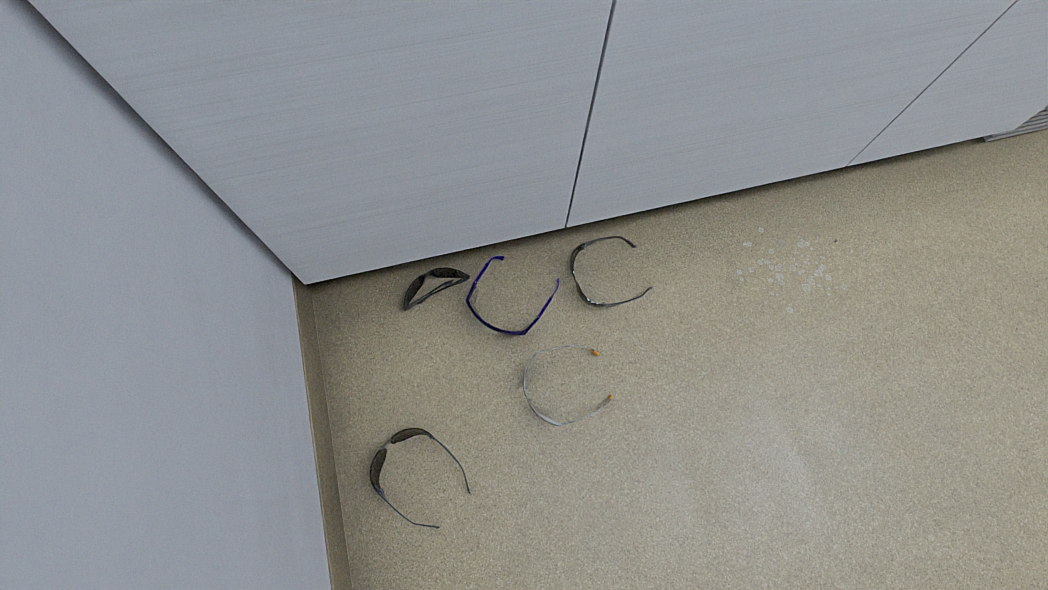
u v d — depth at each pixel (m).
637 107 0.744
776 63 0.731
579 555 0.947
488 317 1.086
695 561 0.950
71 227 0.442
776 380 1.062
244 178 0.675
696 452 1.011
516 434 1.012
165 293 0.559
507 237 1.019
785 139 0.937
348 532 0.948
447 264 1.122
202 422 0.572
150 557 0.444
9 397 0.347
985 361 1.088
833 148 1.017
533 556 0.944
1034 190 1.226
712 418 1.033
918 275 1.146
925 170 1.235
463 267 1.120
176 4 0.451
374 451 0.994
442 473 0.985
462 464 0.991
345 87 0.580
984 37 0.800
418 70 0.584
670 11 0.597
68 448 0.386
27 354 0.369
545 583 0.931
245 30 0.489
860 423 1.039
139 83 0.512
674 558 0.950
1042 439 1.039
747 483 0.996
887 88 0.865
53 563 0.351
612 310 1.099
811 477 1.003
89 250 0.457
